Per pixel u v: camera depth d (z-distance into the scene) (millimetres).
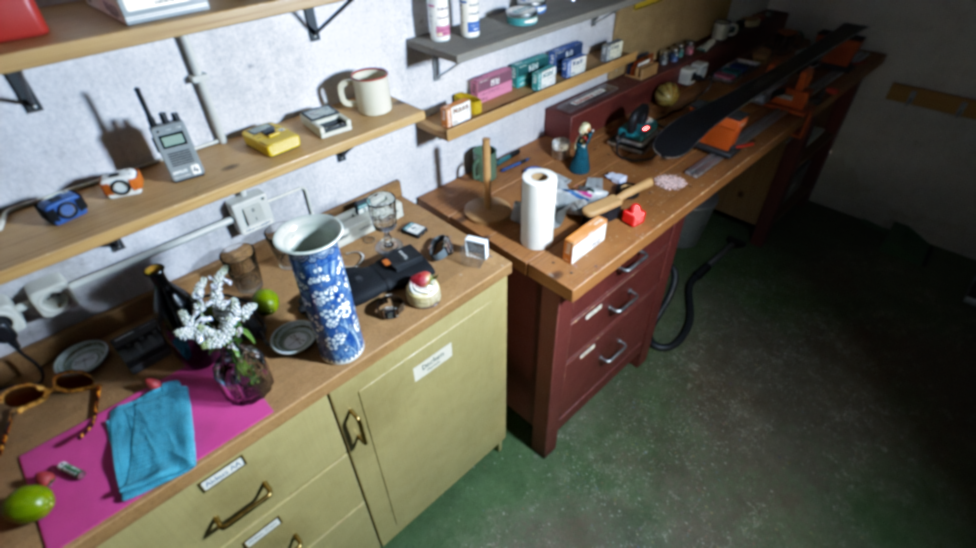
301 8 877
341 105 1272
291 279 1270
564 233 1458
